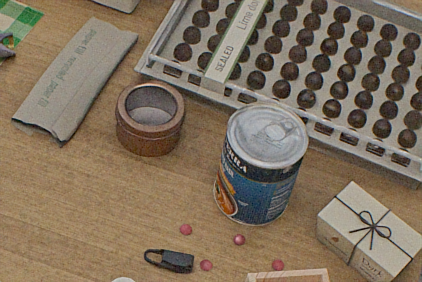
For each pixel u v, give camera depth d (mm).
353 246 961
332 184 1054
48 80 1104
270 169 929
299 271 882
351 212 976
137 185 1049
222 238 1016
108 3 1177
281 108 967
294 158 935
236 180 968
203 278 991
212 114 1101
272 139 946
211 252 1007
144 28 1169
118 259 1002
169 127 1028
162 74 1092
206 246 1011
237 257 1004
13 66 1135
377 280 973
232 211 1015
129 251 1007
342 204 980
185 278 991
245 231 1021
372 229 962
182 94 1105
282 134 950
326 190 1049
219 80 1060
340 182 1055
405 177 1041
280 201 993
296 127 954
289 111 964
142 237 1015
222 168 987
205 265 993
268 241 1015
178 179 1054
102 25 1147
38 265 997
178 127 1042
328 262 1003
